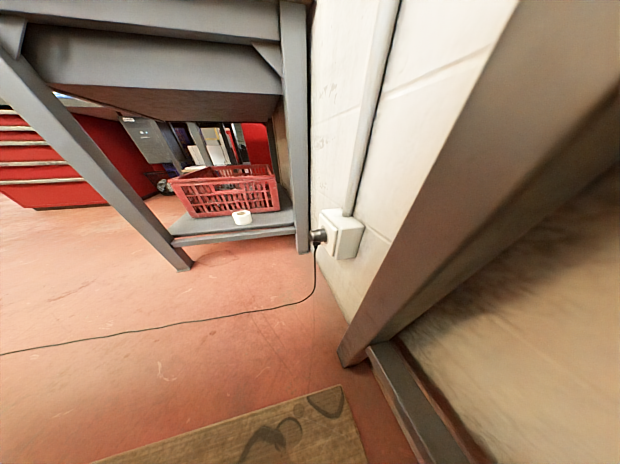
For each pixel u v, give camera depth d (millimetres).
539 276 93
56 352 388
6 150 1035
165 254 573
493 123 58
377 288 154
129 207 440
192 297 527
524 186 55
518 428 116
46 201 1267
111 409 301
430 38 121
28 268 671
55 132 316
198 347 393
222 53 325
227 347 392
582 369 85
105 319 462
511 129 54
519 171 54
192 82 342
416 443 150
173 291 550
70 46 282
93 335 422
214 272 632
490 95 57
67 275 629
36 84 287
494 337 119
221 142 1322
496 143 58
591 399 84
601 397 81
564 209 80
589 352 81
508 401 119
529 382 106
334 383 329
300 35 302
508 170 57
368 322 186
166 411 297
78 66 298
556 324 90
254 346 393
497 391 124
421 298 117
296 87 350
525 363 106
